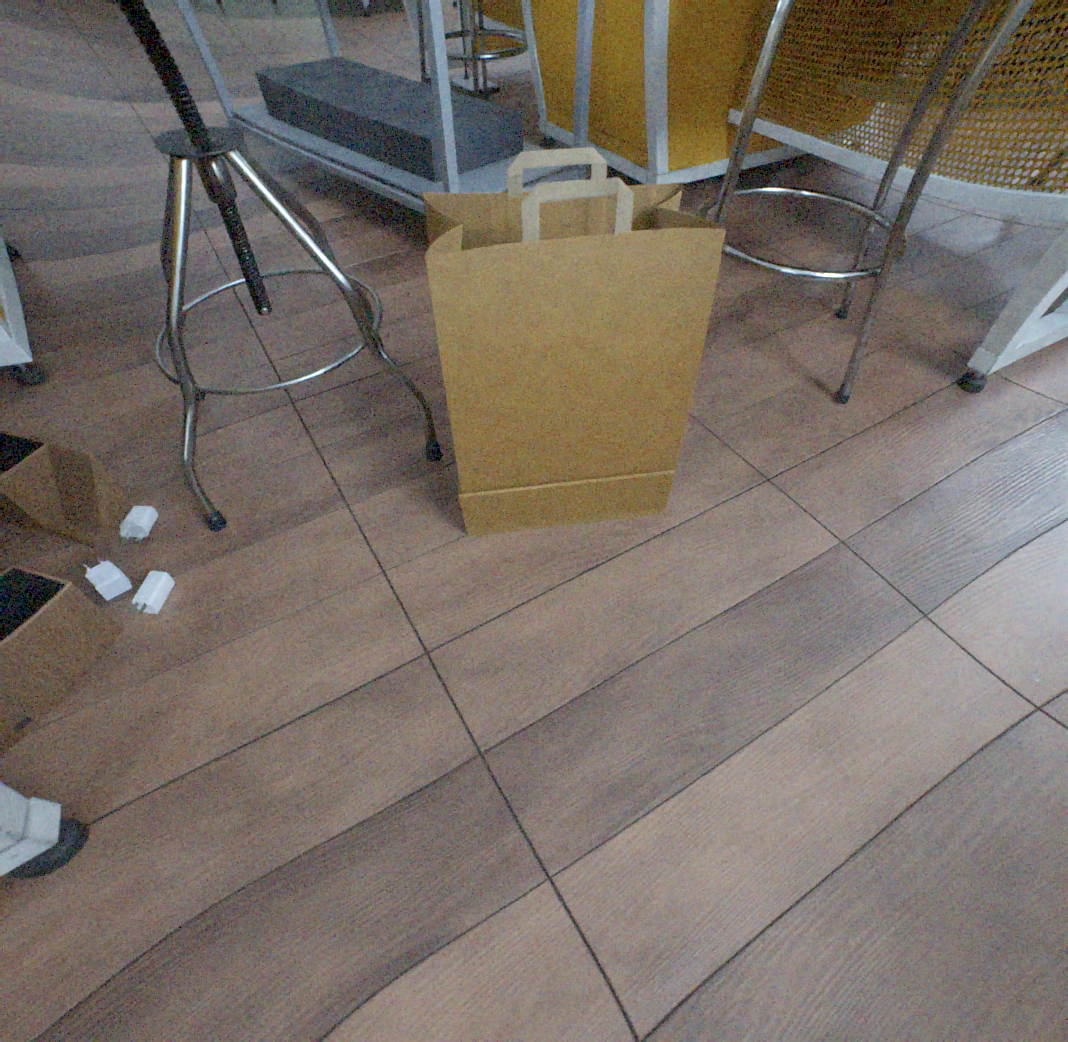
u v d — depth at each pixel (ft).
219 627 2.639
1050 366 3.780
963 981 1.847
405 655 2.539
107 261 4.930
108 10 9.540
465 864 2.028
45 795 2.195
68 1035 1.831
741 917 1.908
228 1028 1.782
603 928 1.897
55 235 5.196
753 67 4.767
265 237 5.140
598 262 2.038
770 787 2.173
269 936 1.894
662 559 2.843
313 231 3.089
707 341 3.995
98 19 9.213
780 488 3.129
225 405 3.640
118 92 7.642
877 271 3.047
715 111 5.042
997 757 2.225
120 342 4.133
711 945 1.861
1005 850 2.044
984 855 2.029
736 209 5.353
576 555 2.866
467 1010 1.769
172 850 2.058
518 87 8.068
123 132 6.870
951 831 2.066
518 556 2.867
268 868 2.019
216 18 10.230
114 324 4.290
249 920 1.923
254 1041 1.762
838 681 2.434
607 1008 1.768
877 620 2.612
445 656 2.534
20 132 6.490
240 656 2.547
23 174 5.897
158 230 5.312
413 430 3.464
